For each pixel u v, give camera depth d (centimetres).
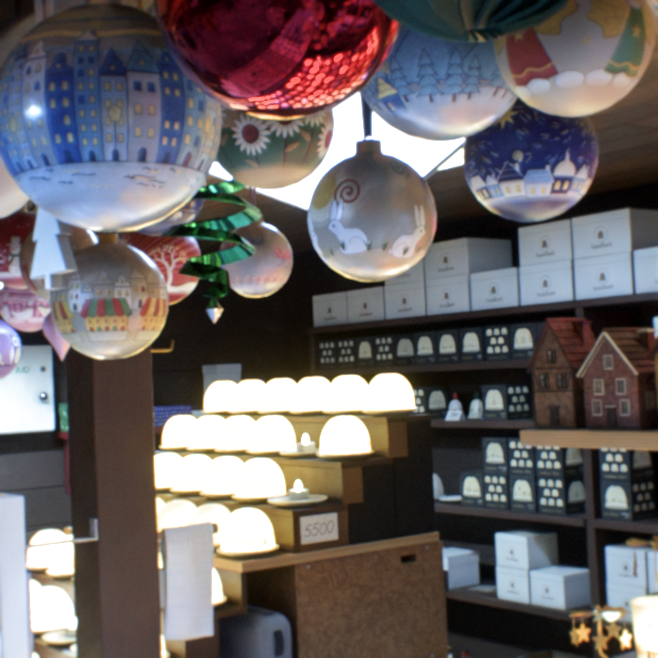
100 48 42.1
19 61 43.0
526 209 66.7
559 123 65.0
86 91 41.6
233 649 211.3
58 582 243.1
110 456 172.6
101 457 171.7
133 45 42.5
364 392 244.7
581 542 353.9
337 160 156.4
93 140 41.9
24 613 153.7
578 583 333.5
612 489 315.1
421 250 60.9
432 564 233.6
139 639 173.6
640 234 311.1
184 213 80.2
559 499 330.9
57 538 258.0
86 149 42.0
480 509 353.6
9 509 153.4
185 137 43.5
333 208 59.5
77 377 176.1
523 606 339.5
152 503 176.3
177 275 103.2
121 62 42.0
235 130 66.8
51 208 44.6
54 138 42.1
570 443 153.1
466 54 53.5
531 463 339.5
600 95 49.1
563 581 329.9
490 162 65.8
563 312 349.1
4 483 407.9
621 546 316.9
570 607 331.0
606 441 148.2
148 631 174.6
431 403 378.8
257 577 224.2
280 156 67.2
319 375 420.8
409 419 232.6
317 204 60.5
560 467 330.1
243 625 209.6
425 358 377.3
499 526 382.3
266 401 265.2
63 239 50.0
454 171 297.6
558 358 157.0
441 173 299.7
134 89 42.0
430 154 152.6
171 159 43.3
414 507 232.1
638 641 153.5
